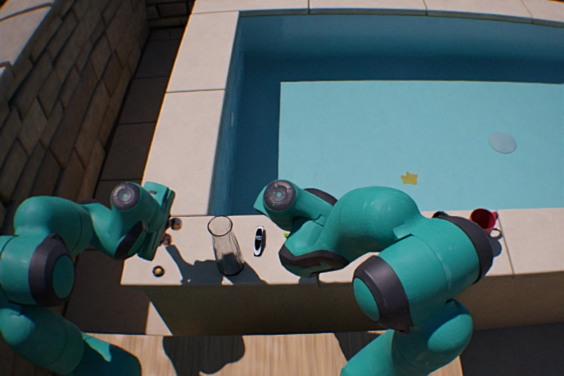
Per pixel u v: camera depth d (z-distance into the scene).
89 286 1.941
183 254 1.450
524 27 2.404
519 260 1.455
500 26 2.405
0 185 1.409
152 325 1.850
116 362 0.885
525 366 1.766
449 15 2.356
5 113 1.408
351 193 0.809
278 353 1.301
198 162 1.674
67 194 1.945
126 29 2.600
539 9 2.420
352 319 1.694
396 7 2.329
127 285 1.387
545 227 1.532
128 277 1.395
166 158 1.685
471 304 1.651
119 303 1.900
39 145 1.692
